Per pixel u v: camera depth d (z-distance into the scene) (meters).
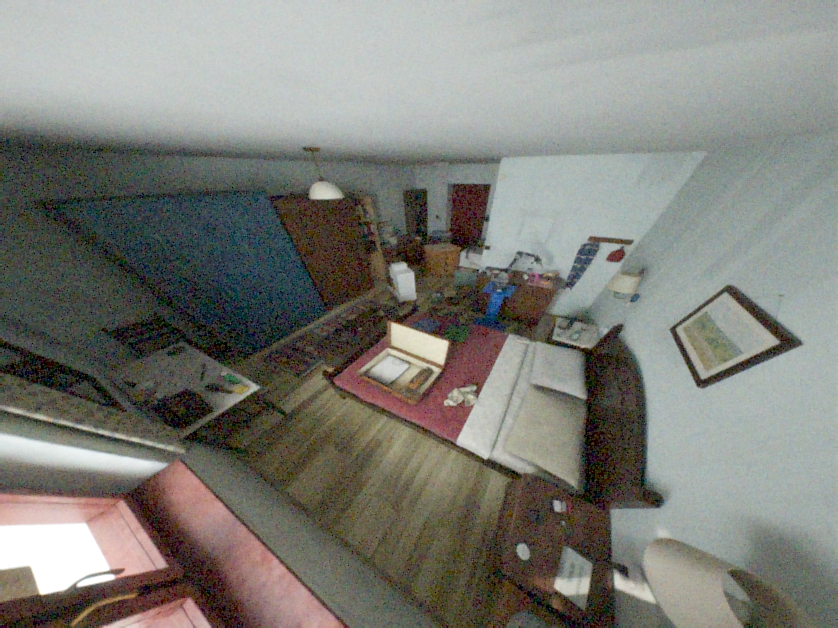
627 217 2.254
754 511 0.602
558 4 0.219
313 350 2.807
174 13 0.228
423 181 4.908
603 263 2.641
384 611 0.919
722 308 0.969
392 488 1.582
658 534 0.820
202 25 0.247
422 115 0.632
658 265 1.724
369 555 1.305
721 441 0.754
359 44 0.287
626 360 1.438
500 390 1.753
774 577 0.521
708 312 1.032
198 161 2.133
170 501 0.890
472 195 4.896
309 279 3.012
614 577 0.913
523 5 0.221
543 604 1.155
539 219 2.613
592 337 2.226
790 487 0.558
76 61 0.323
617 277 1.779
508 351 2.132
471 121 0.709
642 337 1.498
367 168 3.779
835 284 0.650
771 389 0.685
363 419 2.025
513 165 2.367
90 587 0.523
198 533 0.811
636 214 2.209
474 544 1.342
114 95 0.465
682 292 1.305
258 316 2.625
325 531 1.358
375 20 0.242
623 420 1.200
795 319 0.706
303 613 0.663
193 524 0.832
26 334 1.508
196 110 0.578
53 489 0.703
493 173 4.230
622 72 0.368
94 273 1.885
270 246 2.437
